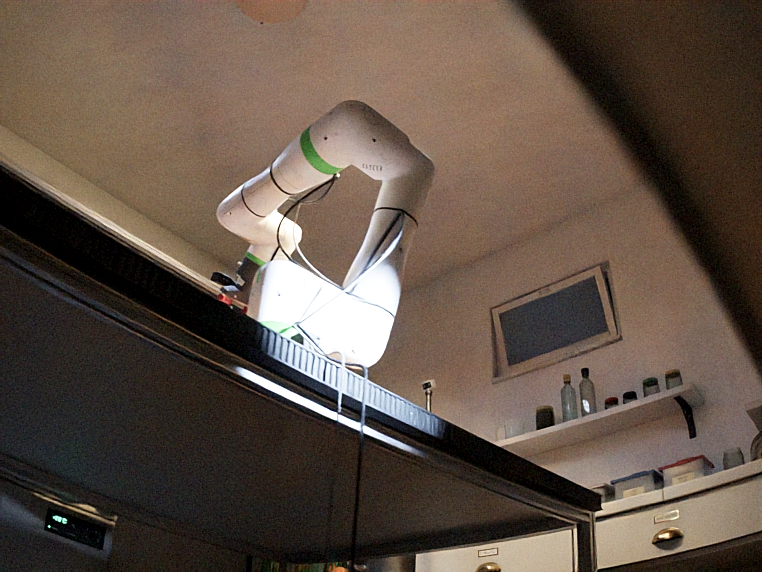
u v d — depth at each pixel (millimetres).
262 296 1142
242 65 2542
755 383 2124
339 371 984
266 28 2384
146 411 1142
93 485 1712
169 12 2307
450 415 3166
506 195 3128
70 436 1335
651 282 2704
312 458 1282
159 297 776
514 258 3384
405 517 1667
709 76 142
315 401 990
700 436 2196
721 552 1472
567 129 2740
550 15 122
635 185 2994
